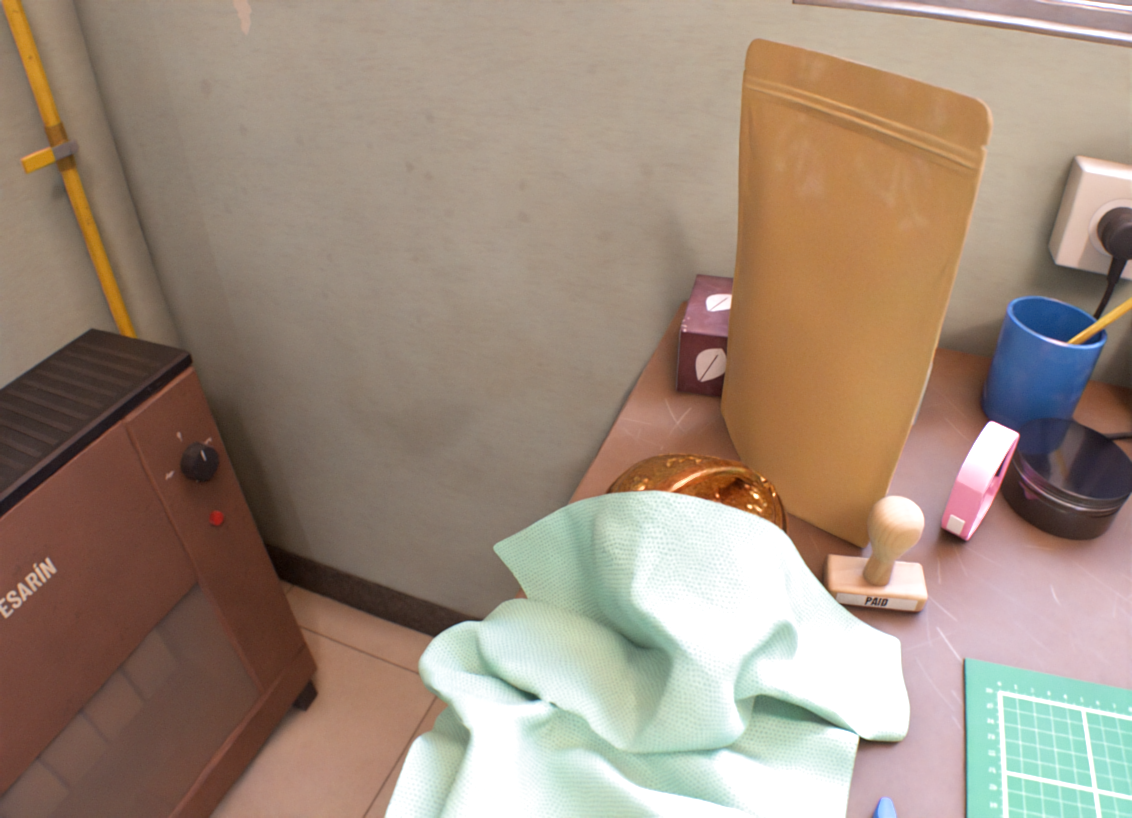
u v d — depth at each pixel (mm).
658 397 606
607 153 679
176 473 827
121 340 839
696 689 316
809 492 473
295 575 1398
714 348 576
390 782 1094
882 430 414
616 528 365
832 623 393
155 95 839
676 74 611
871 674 378
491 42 654
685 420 580
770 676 341
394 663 1278
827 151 389
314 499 1220
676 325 699
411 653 1296
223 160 860
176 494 833
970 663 385
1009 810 314
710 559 349
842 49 547
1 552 619
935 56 521
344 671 1263
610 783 311
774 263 450
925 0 549
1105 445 476
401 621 1335
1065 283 579
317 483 1188
